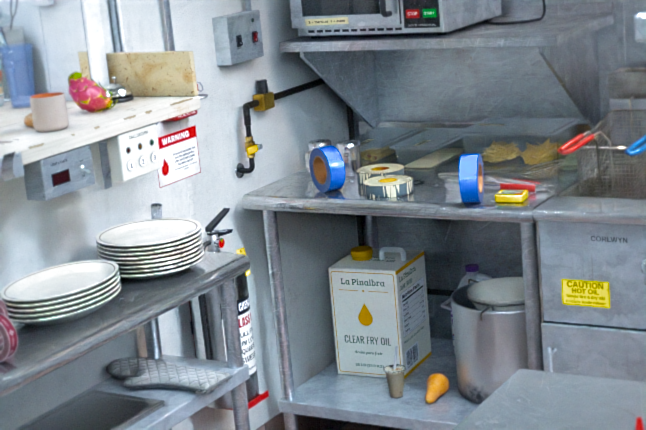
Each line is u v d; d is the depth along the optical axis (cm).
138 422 325.0
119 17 356.0
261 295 426.8
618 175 402.3
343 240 470.2
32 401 338.6
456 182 385.1
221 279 341.2
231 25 397.2
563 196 367.7
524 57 431.5
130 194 368.5
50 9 353.7
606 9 412.7
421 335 441.8
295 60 438.2
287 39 433.5
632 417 222.4
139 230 350.8
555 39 373.4
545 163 394.6
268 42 424.1
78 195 350.2
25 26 533.2
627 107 398.9
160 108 333.1
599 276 353.4
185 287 329.5
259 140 422.0
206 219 399.5
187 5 387.0
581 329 358.0
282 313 415.5
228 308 351.5
